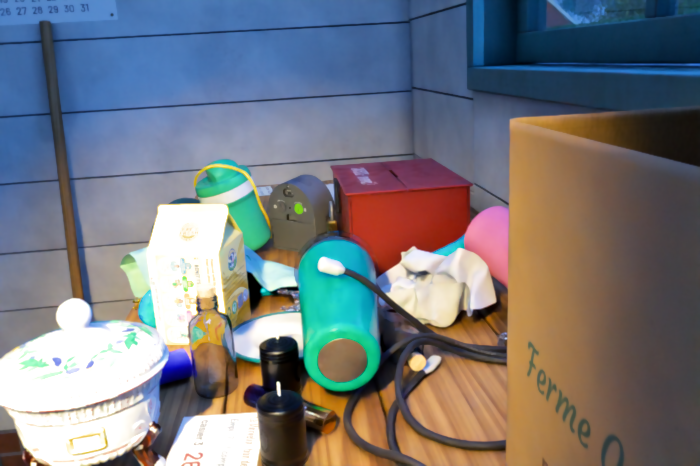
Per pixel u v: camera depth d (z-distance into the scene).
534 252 0.258
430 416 0.534
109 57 1.613
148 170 1.694
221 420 0.542
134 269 0.835
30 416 0.425
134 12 1.593
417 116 1.668
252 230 0.977
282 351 0.557
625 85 0.645
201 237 0.676
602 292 0.203
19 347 0.473
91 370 0.429
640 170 0.176
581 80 0.736
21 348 0.465
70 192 1.609
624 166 0.184
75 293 1.626
